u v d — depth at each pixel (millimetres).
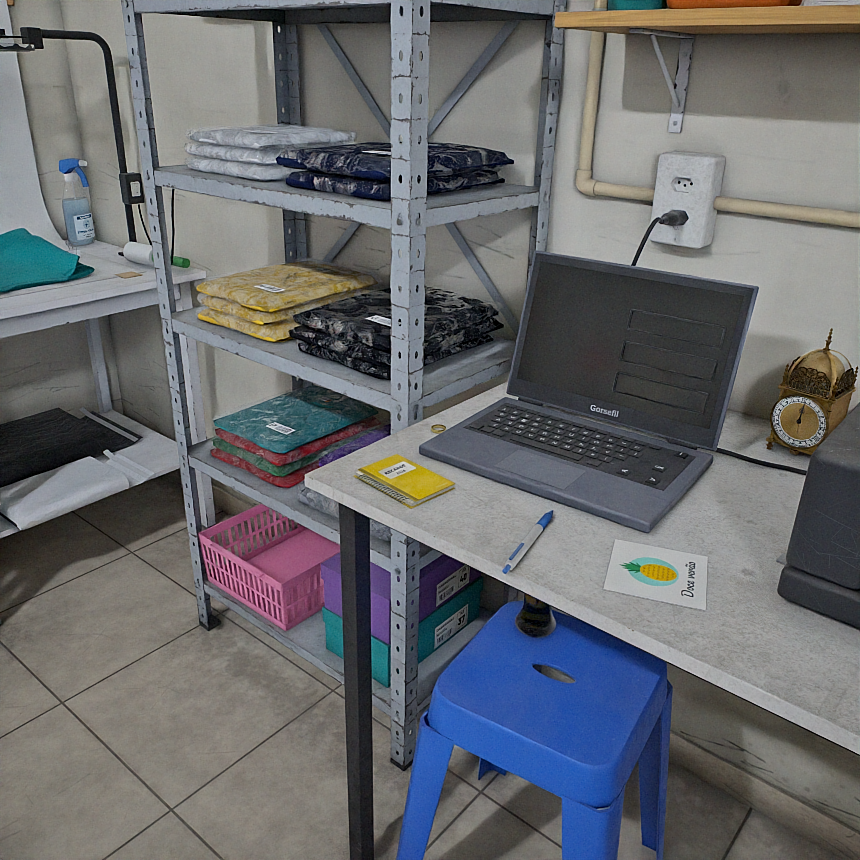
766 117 1087
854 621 739
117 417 2445
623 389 1120
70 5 2083
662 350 1082
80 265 1884
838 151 1044
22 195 2158
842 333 1110
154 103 1979
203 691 1692
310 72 1607
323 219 1715
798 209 1078
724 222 1167
